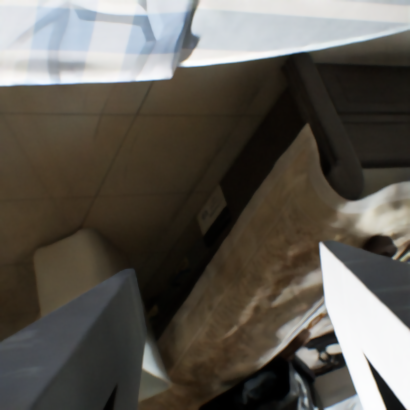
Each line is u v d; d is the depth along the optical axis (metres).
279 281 2.204
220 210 2.604
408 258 2.170
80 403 0.083
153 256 2.932
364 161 2.009
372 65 2.270
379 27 0.578
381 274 0.091
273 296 2.260
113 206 2.527
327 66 2.190
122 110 2.106
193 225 2.810
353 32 0.574
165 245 2.882
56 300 2.494
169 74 0.546
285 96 2.239
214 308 2.421
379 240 2.001
